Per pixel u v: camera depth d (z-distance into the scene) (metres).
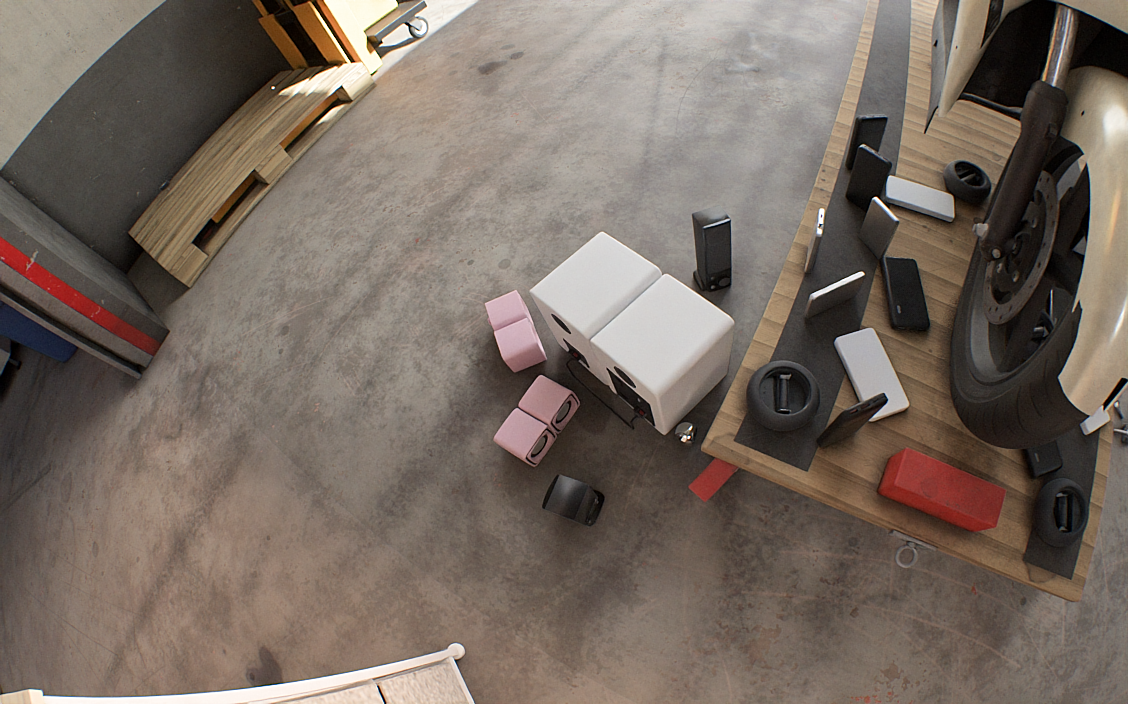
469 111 1.516
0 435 1.725
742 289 0.956
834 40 1.306
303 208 1.510
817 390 0.635
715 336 0.688
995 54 0.426
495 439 0.856
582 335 0.745
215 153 1.766
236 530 0.982
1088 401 0.254
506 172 1.301
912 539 0.537
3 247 0.788
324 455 1.018
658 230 1.077
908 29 1.048
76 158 1.362
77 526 1.152
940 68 0.594
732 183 1.092
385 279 1.222
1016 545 0.471
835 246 0.776
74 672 0.867
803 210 1.008
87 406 1.435
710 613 0.695
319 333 1.197
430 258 1.213
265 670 0.796
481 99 1.538
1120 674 0.344
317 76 1.805
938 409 0.604
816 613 0.646
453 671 0.687
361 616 0.822
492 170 1.321
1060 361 0.285
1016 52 0.400
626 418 0.893
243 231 1.574
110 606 0.962
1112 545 0.481
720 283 0.937
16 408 1.755
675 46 1.447
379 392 1.059
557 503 0.664
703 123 1.217
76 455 1.324
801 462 0.633
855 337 0.679
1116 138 0.205
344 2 1.576
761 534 0.735
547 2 1.880
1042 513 0.451
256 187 1.671
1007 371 0.446
